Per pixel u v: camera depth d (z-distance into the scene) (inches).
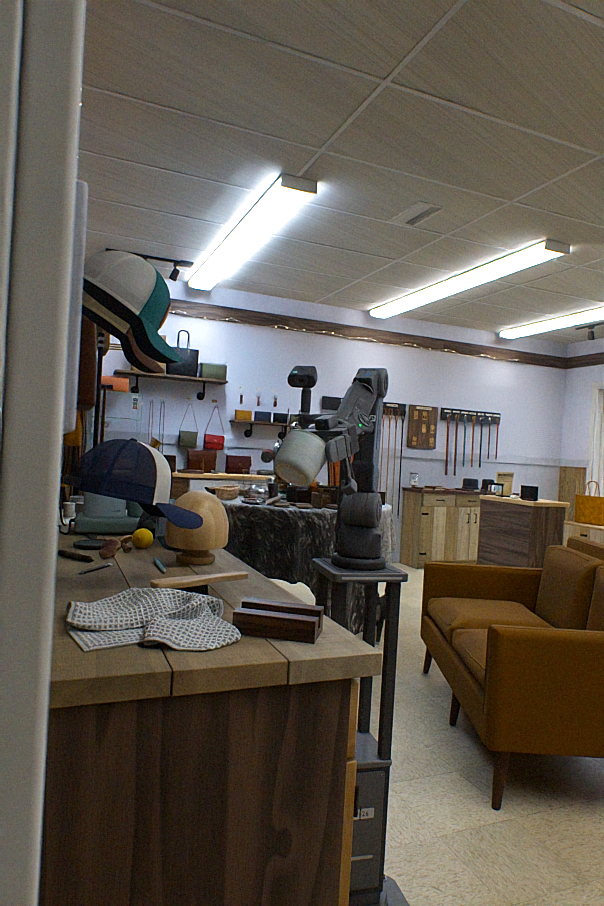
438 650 111.02
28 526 5.78
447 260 182.56
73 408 8.27
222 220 160.67
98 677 28.25
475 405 276.13
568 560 113.86
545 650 79.27
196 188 141.58
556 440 295.79
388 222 155.25
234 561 58.74
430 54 89.96
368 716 61.04
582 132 108.57
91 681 28.12
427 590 126.69
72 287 8.20
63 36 5.76
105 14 85.41
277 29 86.50
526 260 170.71
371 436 57.27
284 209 144.31
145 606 36.64
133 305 44.54
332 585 134.22
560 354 295.08
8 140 5.40
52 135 5.75
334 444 40.95
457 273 194.36
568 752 79.31
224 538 56.38
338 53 90.94
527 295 215.41
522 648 79.34
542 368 290.92
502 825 76.52
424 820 76.64
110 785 28.93
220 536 55.69
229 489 142.53
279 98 103.44
